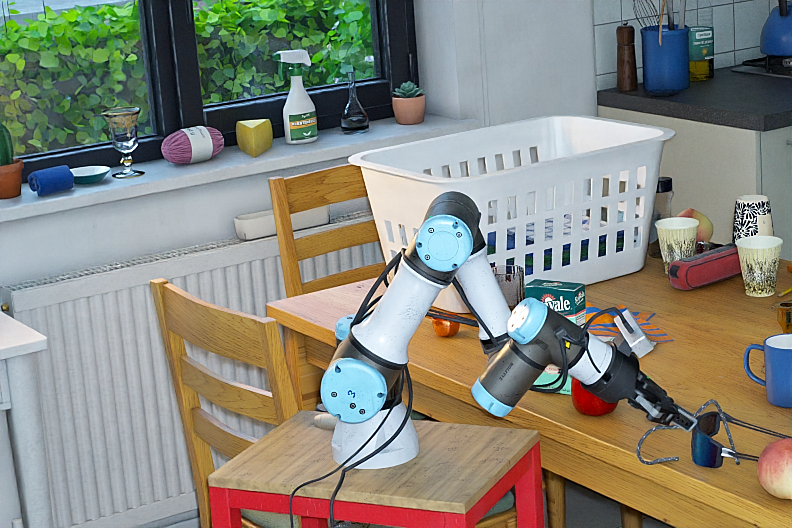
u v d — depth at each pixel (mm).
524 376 2407
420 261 2387
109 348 3939
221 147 4164
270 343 2824
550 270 3368
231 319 2901
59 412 3902
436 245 2365
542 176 3285
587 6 4595
